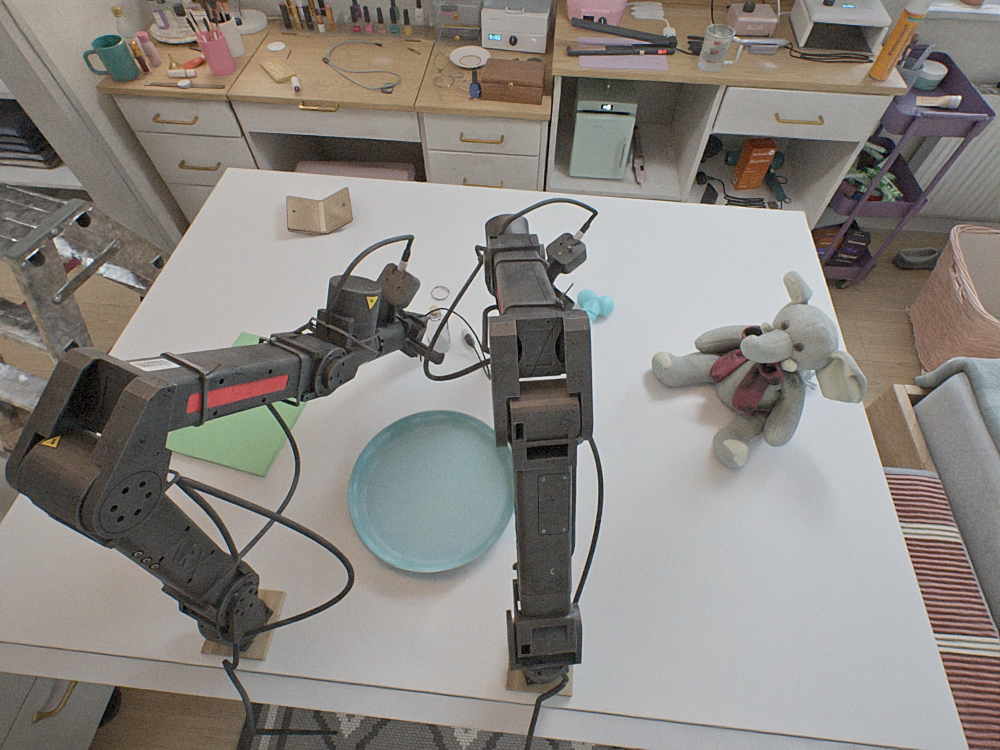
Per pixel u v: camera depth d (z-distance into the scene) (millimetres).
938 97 1694
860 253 2062
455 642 685
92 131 1607
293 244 1081
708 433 857
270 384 531
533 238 645
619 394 895
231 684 658
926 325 1980
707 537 765
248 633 622
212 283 1019
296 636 686
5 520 763
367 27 1727
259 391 519
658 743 632
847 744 634
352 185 1186
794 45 1552
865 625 703
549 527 512
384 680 661
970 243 1889
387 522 763
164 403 395
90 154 1625
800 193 1926
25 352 1951
